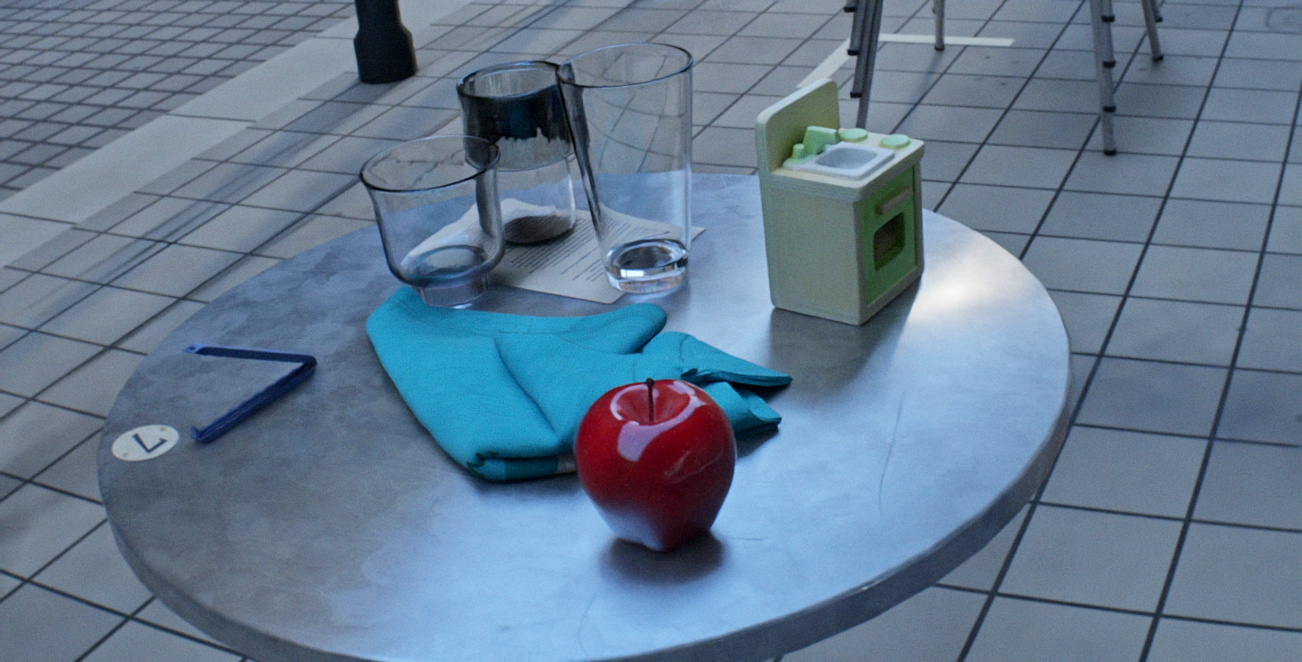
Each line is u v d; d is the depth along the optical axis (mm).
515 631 736
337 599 773
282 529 838
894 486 818
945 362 935
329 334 1058
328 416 952
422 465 889
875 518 793
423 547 811
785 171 993
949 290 1022
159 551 825
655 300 1057
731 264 1096
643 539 774
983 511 788
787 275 1012
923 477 823
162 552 824
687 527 771
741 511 814
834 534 784
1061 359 920
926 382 916
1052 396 882
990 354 937
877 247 1012
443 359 949
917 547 765
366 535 826
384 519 840
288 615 762
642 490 750
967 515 785
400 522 836
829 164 1007
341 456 906
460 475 875
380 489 869
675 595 751
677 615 736
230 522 848
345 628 749
